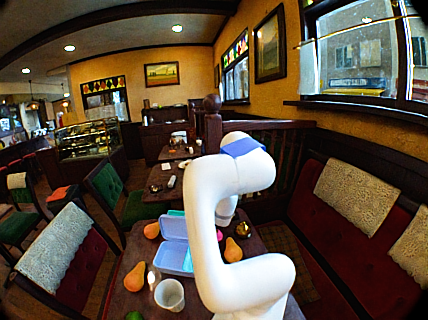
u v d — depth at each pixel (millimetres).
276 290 160
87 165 1800
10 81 1549
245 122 632
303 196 738
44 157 1597
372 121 404
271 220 960
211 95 564
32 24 695
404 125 269
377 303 202
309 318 325
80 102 2601
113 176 1118
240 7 1260
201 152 1580
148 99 2832
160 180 1064
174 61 2696
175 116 3143
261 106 1333
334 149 623
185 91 3007
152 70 2697
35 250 273
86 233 530
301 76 705
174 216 482
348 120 523
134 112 2965
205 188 205
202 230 184
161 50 2579
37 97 2546
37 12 588
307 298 392
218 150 654
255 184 228
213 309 152
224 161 226
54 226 393
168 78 2825
